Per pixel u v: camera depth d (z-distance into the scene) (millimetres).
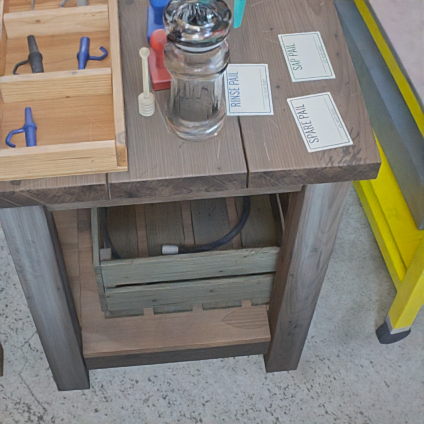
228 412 1583
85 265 1585
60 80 1030
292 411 1588
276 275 1414
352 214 1855
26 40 1117
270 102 1075
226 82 1093
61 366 1493
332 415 1585
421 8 1407
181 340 1504
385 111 1624
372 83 1662
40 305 1292
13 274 1738
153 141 1034
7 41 1115
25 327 1669
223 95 1081
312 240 1224
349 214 1855
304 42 1141
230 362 1644
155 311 1523
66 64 1093
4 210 1068
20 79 1022
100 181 997
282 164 1021
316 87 1096
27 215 1084
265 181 1033
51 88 1039
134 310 1523
